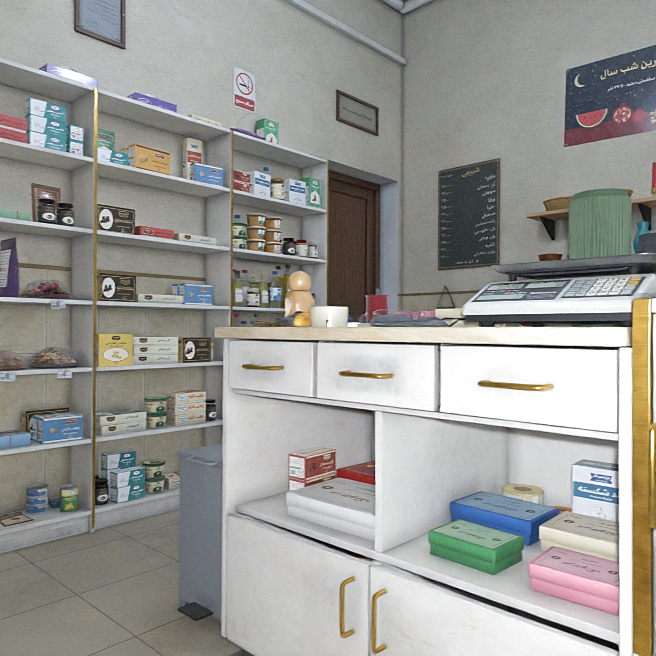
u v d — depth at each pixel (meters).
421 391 1.133
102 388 2.935
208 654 1.669
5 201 2.614
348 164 4.274
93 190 2.662
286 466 1.706
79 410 2.743
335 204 4.489
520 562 1.192
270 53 3.733
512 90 4.102
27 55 2.682
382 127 4.561
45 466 2.738
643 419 0.867
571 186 3.818
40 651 1.684
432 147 4.546
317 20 4.041
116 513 2.767
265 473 1.649
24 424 2.616
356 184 4.608
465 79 4.355
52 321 2.759
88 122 2.699
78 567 2.272
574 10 3.817
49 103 2.565
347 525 1.355
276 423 1.678
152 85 3.135
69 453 2.817
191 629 1.806
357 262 4.676
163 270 3.181
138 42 3.077
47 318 2.743
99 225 2.735
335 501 1.405
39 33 2.720
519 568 1.162
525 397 0.990
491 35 4.215
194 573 1.890
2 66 2.428
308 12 3.956
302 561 1.353
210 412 3.169
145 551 2.436
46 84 2.601
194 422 3.093
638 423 0.871
